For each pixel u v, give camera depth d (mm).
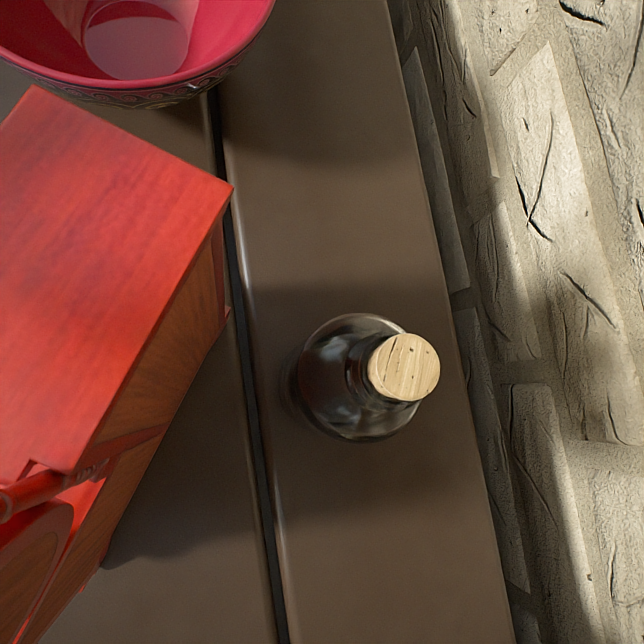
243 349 204
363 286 213
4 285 68
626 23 189
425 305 218
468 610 197
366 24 240
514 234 284
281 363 198
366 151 226
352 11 240
